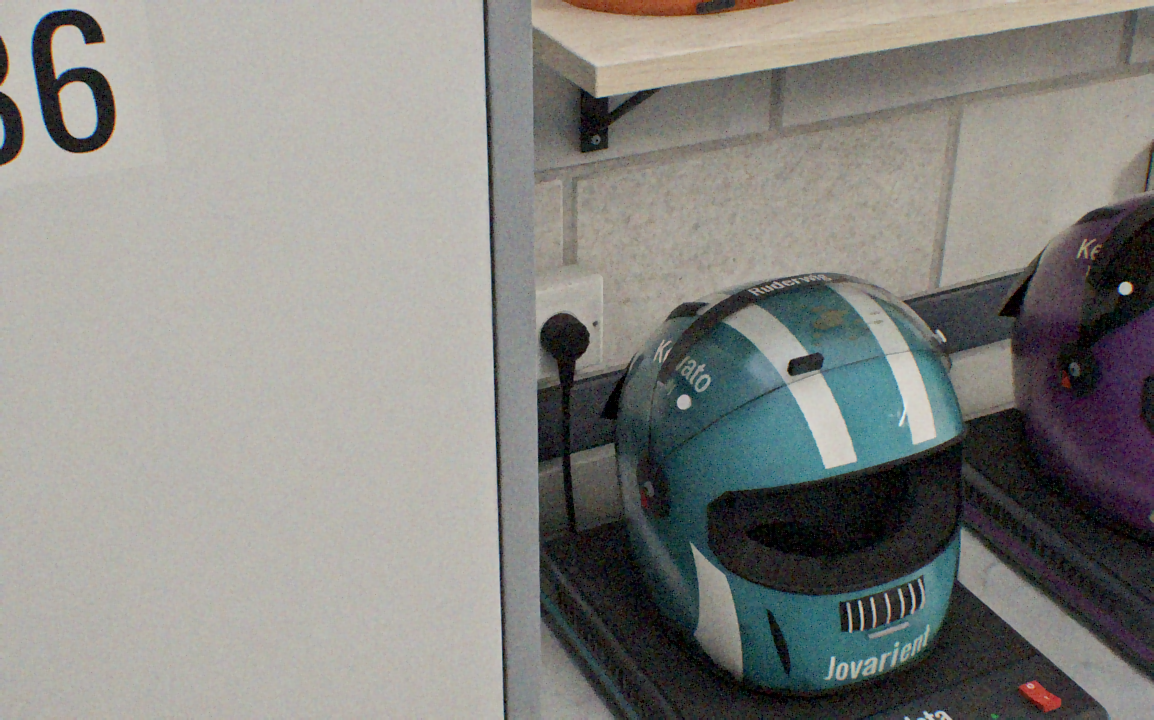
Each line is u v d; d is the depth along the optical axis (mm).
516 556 753
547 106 1231
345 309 648
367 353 663
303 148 607
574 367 1282
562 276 1284
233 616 693
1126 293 1208
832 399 1038
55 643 658
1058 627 1293
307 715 739
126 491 640
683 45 986
